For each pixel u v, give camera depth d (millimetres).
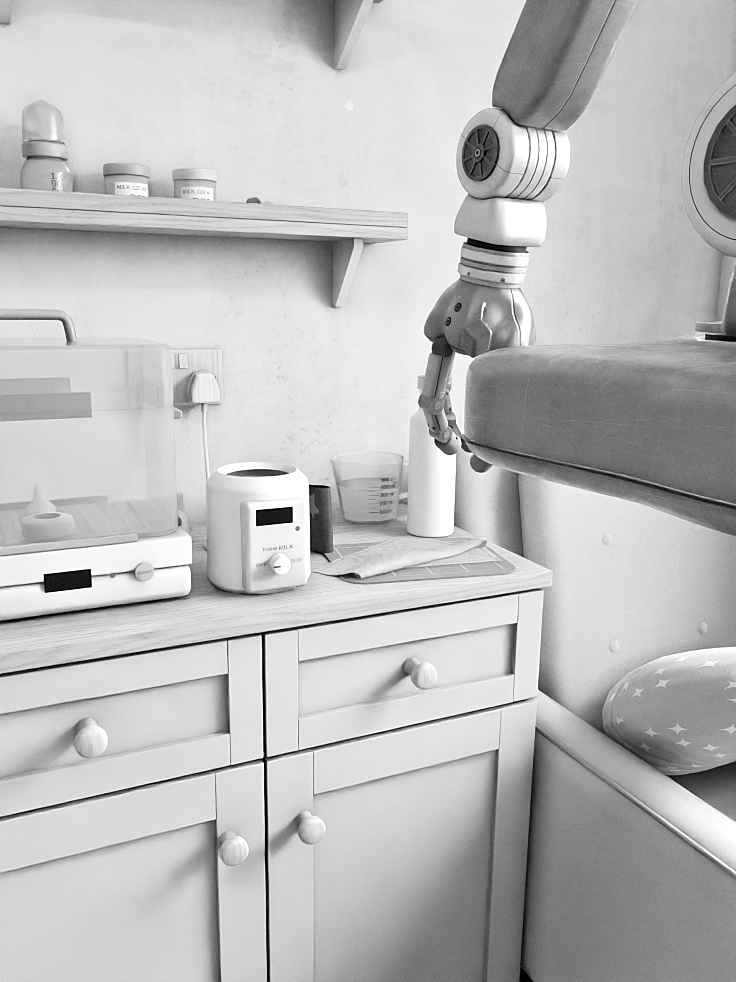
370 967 1175
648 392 400
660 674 1125
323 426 1447
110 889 982
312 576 1112
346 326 1427
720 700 1046
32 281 1208
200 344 1328
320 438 1449
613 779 1107
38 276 1210
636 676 1180
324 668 1043
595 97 1541
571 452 443
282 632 1000
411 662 1085
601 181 1585
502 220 700
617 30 637
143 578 980
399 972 1200
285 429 1418
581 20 616
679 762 1156
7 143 1159
